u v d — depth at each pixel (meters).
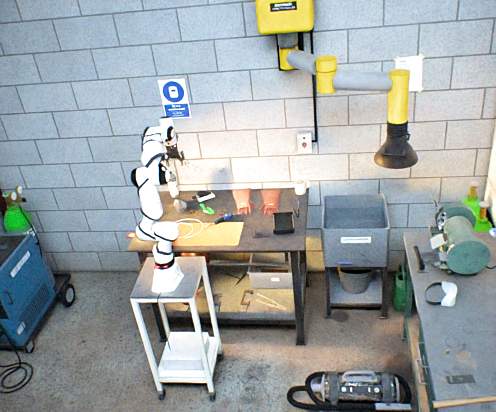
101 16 3.592
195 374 3.440
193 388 3.618
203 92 3.787
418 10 3.298
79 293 4.631
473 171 3.833
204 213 3.825
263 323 3.794
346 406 3.167
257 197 3.935
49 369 3.911
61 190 4.431
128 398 3.606
